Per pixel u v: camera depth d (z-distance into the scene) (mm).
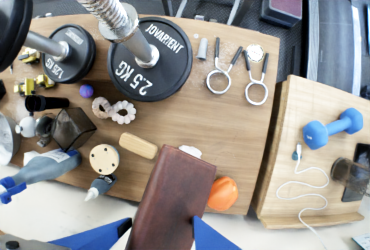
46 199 418
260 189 486
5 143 442
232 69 420
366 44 1182
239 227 469
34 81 429
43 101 329
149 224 122
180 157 142
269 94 426
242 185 454
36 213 347
